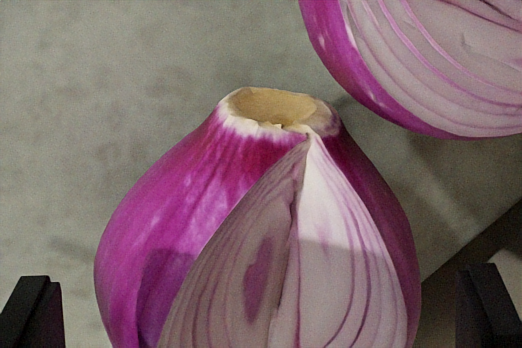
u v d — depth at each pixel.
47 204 0.340
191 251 0.288
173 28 0.322
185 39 0.324
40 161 0.333
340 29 0.272
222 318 0.306
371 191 0.298
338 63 0.279
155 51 0.324
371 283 0.303
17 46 0.317
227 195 0.288
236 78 0.332
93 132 0.332
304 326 0.317
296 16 0.327
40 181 0.336
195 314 0.298
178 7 0.320
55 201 0.340
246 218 0.292
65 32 0.317
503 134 0.285
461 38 0.282
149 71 0.327
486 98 0.284
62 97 0.326
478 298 0.252
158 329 0.291
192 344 0.304
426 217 0.365
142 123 0.333
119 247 0.301
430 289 0.397
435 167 0.357
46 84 0.323
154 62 0.326
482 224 0.370
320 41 0.282
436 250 0.371
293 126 0.293
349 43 0.272
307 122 0.294
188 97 0.332
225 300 0.303
